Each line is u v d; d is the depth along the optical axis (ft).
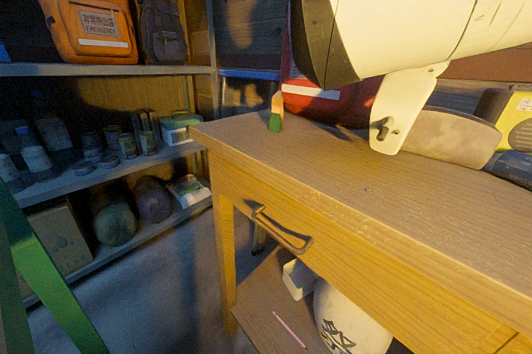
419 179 0.844
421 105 0.711
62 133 2.915
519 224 0.612
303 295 2.472
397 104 0.751
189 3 4.097
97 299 2.997
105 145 3.816
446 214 0.645
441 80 1.688
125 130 4.158
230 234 1.893
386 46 0.402
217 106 3.948
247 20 3.079
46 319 2.752
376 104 0.799
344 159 1.006
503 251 0.519
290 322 2.256
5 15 2.679
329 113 1.471
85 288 3.138
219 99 4.271
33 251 1.129
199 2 3.842
